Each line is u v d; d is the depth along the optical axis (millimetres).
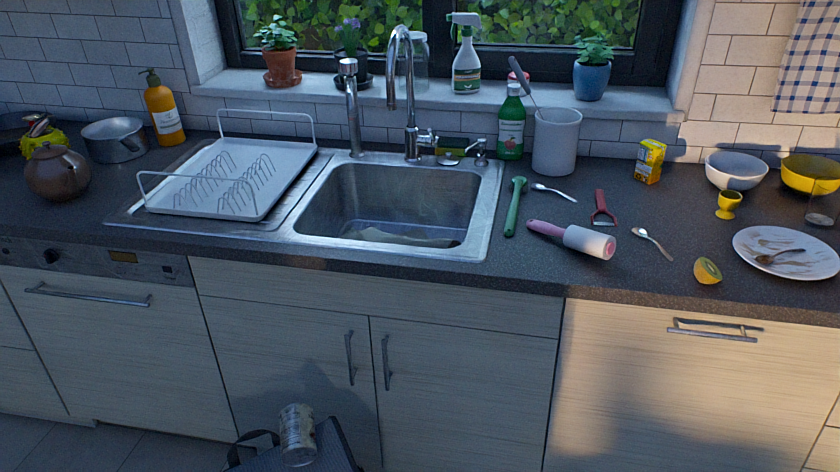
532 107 1669
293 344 1555
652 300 1213
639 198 1519
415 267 1295
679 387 1362
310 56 1935
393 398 1588
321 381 1612
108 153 1737
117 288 1580
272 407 1718
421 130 1791
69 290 1624
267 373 1640
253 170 1692
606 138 1686
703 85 1557
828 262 1253
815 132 1564
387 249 1348
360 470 1487
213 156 1773
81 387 1863
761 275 1244
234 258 1391
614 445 1509
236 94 1841
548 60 1760
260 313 1517
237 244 1386
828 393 1285
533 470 1628
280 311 1498
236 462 1364
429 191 1726
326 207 1657
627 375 1375
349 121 1696
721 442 1426
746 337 1203
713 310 1196
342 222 1786
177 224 1462
